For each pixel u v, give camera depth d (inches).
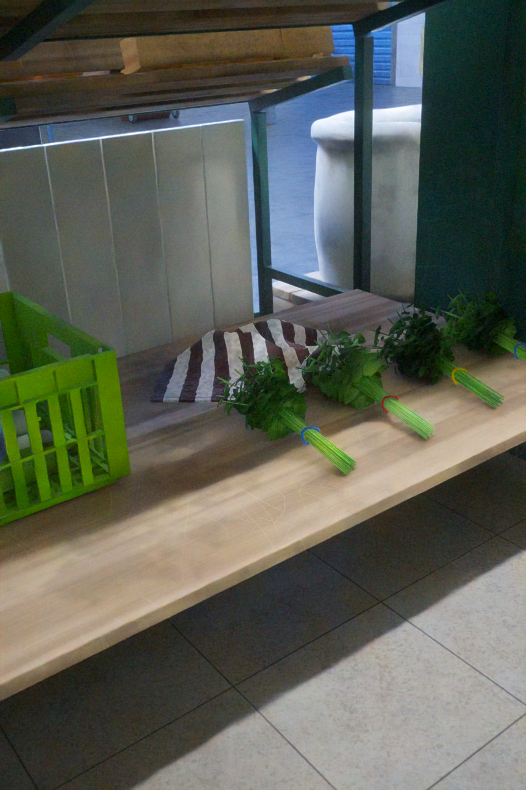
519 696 38.32
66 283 64.15
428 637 42.16
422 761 35.24
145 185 65.55
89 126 255.92
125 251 66.34
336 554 48.93
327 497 36.55
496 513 52.16
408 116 73.10
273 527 34.59
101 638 29.00
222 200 70.38
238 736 36.87
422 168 57.92
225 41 53.22
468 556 48.22
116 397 36.46
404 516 52.29
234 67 53.60
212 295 73.05
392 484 37.32
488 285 53.39
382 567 47.60
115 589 31.25
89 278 65.18
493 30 50.21
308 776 34.79
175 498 37.00
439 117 55.43
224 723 37.59
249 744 36.44
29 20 38.85
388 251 66.90
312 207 136.26
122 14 43.99
